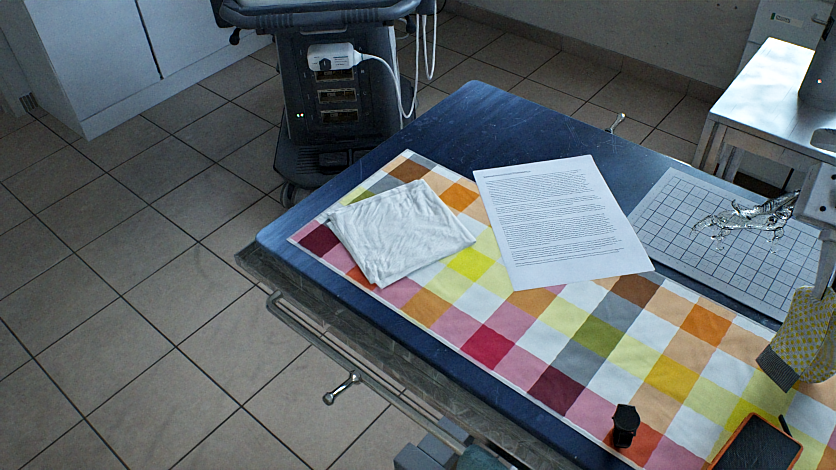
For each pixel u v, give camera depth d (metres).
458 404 0.859
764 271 0.922
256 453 1.567
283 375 1.726
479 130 1.198
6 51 2.547
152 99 2.682
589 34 2.748
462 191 1.076
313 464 1.542
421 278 0.943
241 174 2.345
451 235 0.998
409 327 0.882
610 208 1.033
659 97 2.593
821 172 0.684
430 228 1.010
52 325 1.877
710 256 0.948
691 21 2.414
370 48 1.934
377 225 1.020
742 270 0.926
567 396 0.795
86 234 2.152
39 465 1.559
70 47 2.308
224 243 2.094
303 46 1.938
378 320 0.893
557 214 1.028
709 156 1.218
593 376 0.813
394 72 2.037
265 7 1.631
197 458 1.563
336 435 1.594
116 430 1.624
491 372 0.824
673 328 0.860
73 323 1.879
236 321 1.863
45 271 2.039
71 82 2.371
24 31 2.285
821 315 0.684
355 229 1.016
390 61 1.998
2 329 1.872
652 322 0.869
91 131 2.528
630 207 1.034
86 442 1.601
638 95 2.609
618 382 0.805
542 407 0.786
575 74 2.739
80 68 2.374
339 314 0.967
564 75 2.736
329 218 1.043
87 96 2.447
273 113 2.619
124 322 1.876
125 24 2.434
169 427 1.626
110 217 2.209
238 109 2.652
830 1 1.604
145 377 1.736
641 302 0.894
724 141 1.182
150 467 1.549
